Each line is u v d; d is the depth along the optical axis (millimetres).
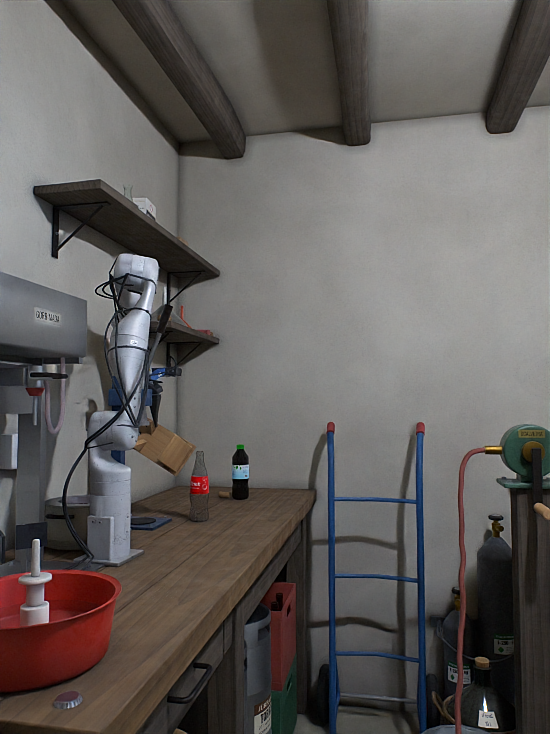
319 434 2317
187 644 853
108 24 1728
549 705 1500
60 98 1614
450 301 2240
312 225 2376
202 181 2492
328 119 2315
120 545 1251
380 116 2291
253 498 2093
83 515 1341
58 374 1095
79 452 1688
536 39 1655
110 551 1231
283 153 2422
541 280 2173
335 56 1757
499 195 2224
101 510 1242
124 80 2010
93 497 1253
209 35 1783
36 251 1496
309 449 2322
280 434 2351
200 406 2432
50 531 1347
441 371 2231
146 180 2182
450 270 2247
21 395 1198
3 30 1376
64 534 1333
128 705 662
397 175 2313
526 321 2175
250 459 2372
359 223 2335
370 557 2245
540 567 1525
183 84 1887
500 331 2193
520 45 1698
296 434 2337
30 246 1471
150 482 2179
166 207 2375
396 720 2123
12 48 1409
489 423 2182
